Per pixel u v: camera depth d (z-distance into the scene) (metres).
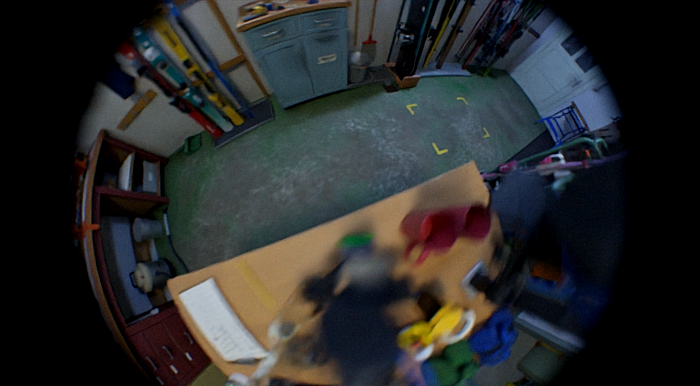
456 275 0.308
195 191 1.045
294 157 1.124
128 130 0.485
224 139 1.119
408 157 1.160
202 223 1.007
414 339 0.239
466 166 0.352
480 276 0.277
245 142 1.131
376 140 1.170
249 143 1.131
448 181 0.343
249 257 0.297
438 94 1.299
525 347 0.827
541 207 0.062
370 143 1.164
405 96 1.264
